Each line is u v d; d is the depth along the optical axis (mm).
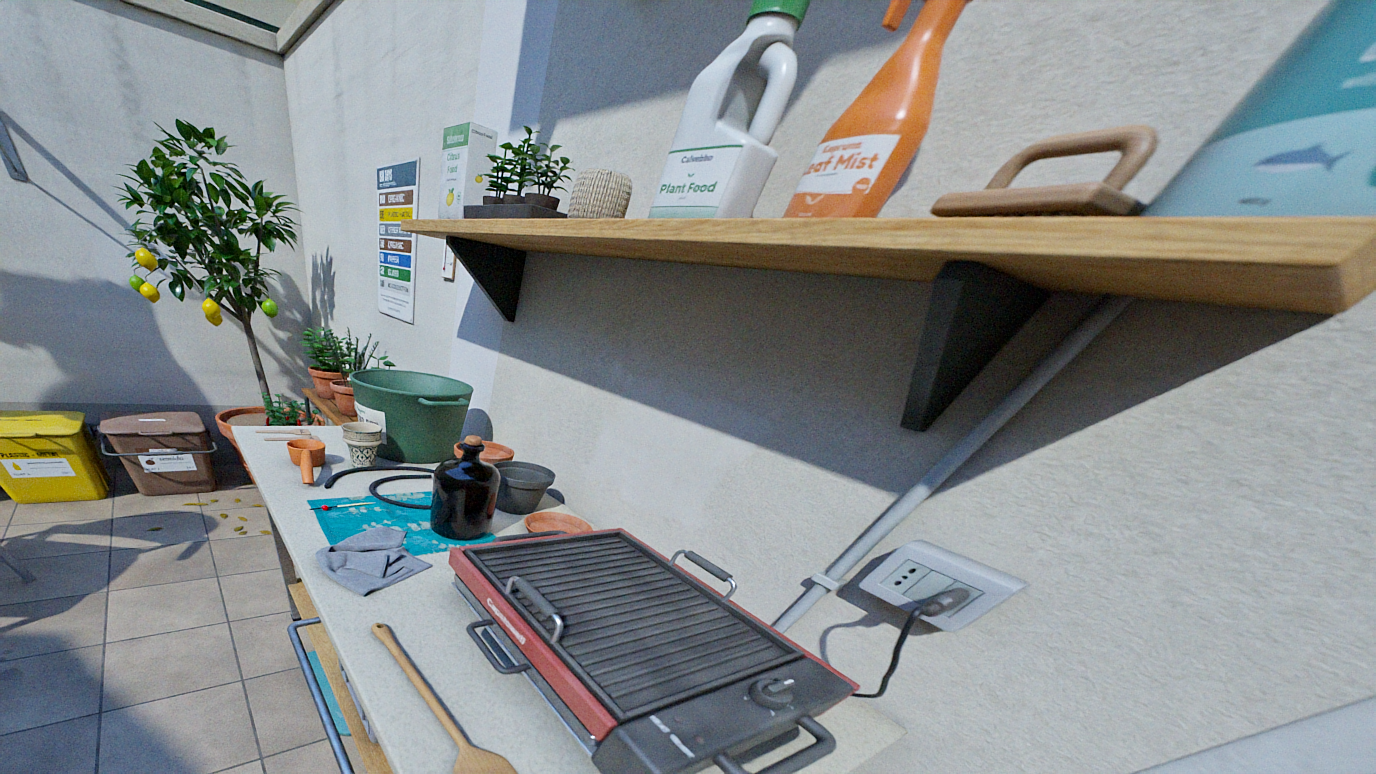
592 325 817
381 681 507
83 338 2033
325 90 1480
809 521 601
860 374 514
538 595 477
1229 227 222
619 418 823
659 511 804
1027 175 384
